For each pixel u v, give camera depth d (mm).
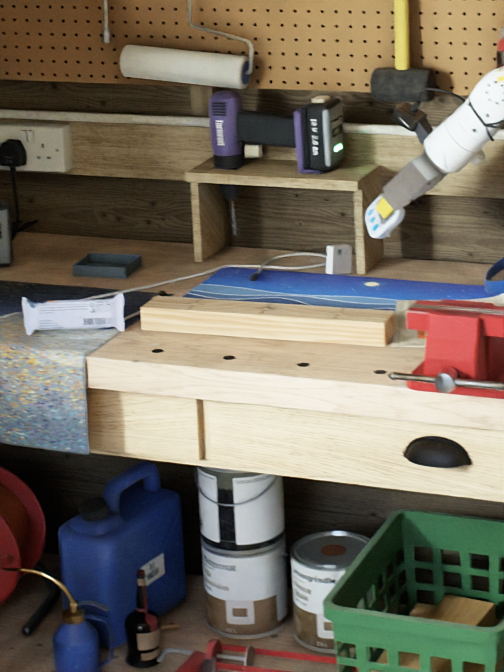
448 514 3314
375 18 3248
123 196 3592
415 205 3363
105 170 3530
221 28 3366
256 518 3283
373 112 3358
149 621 3229
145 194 3572
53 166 3532
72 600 3207
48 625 3409
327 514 3558
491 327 2605
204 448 2936
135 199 3583
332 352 2869
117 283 3274
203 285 3225
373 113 3358
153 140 3477
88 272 3318
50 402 2938
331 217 3431
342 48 3283
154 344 2947
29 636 3372
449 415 2685
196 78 3341
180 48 3405
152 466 3434
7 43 3544
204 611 3433
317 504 3562
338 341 2906
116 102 3557
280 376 2780
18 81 3631
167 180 3548
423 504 3475
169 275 3306
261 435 2875
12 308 3161
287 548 3606
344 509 3541
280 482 3319
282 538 3337
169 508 3404
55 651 3207
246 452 2892
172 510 3411
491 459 2734
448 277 3213
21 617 3445
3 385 2967
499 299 3056
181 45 3403
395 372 2621
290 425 2852
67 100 3597
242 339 2949
